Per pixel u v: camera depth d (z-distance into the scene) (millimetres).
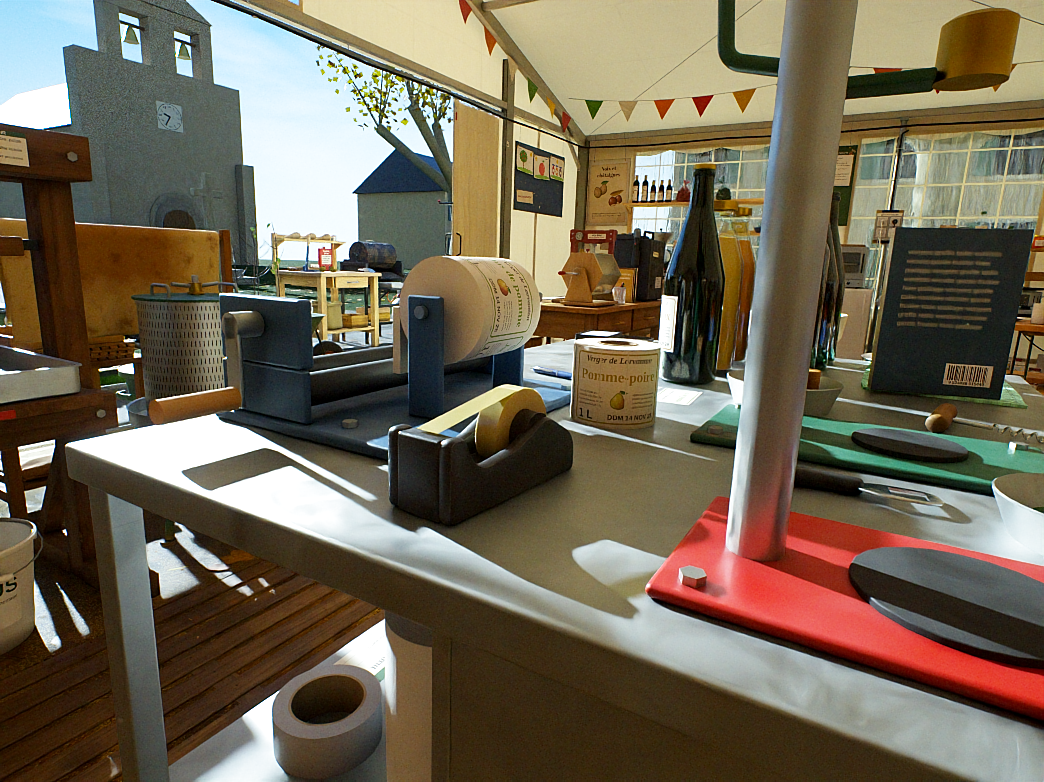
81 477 513
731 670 257
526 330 648
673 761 279
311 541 369
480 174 5091
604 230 6216
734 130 5787
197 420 604
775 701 240
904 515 428
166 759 600
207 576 1884
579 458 528
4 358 1774
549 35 5015
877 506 443
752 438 328
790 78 293
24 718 1297
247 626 1641
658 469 506
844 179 5395
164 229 2404
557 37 5018
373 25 3959
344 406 631
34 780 1148
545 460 461
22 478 2143
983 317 801
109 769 1178
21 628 1532
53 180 1615
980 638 265
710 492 459
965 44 479
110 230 2227
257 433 568
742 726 246
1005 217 4894
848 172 5375
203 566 1943
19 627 1525
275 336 556
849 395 835
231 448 523
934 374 829
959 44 483
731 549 347
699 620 293
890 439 569
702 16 4448
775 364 316
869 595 297
